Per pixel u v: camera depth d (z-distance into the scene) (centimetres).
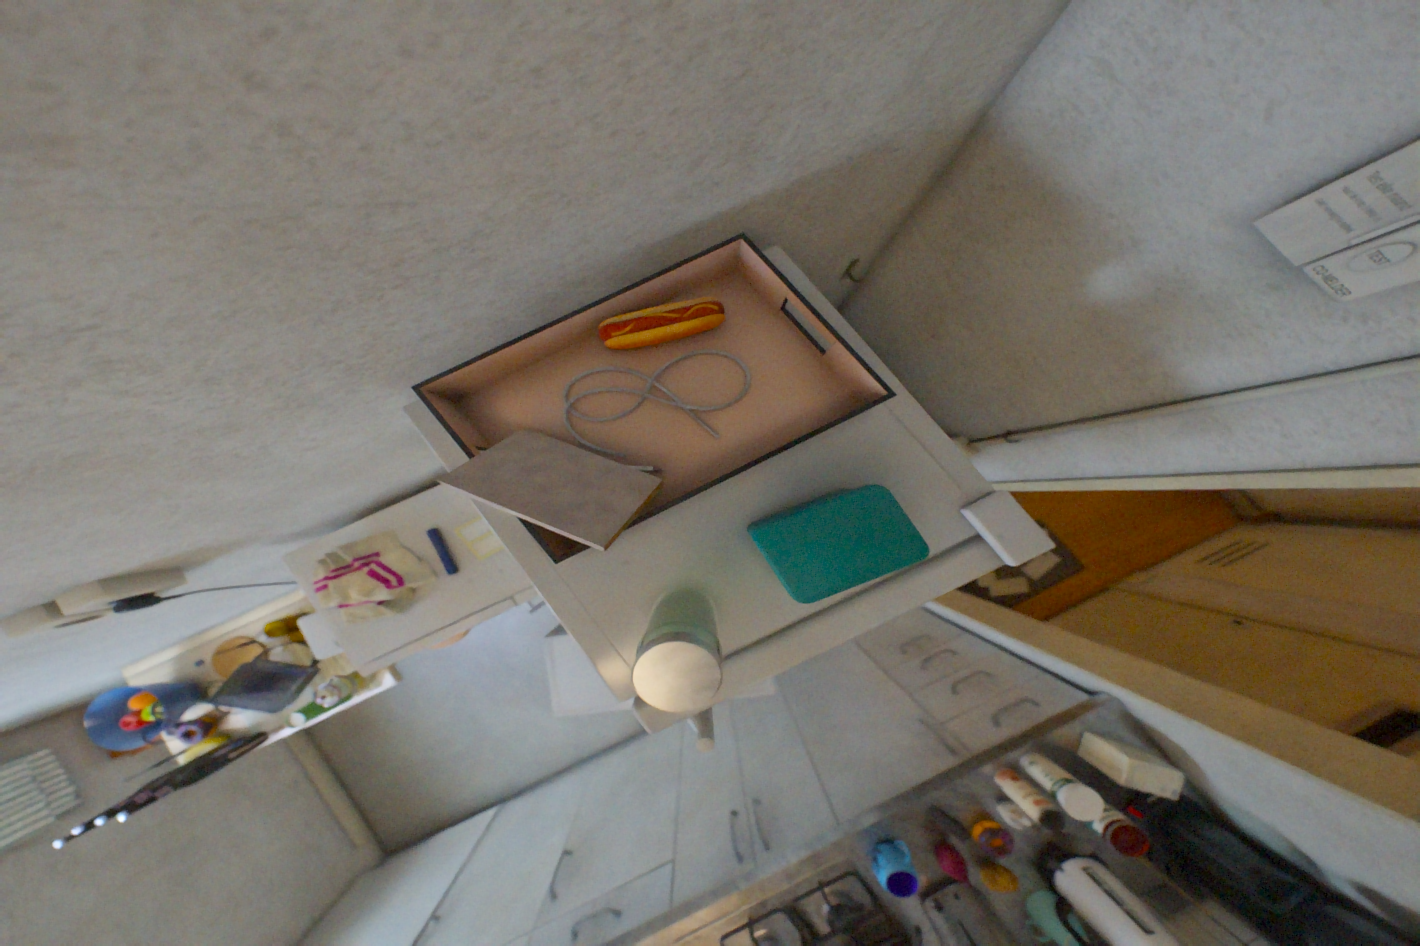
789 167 31.6
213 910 120.5
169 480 35.1
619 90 20.4
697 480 33.3
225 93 14.6
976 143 38.4
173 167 15.8
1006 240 42.0
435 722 168.9
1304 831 64.3
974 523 33.0
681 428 33.8
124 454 29.7
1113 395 43.5
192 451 32.7
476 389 33.9
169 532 44.0
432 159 19.7
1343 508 142.3
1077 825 81.7
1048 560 174.5
